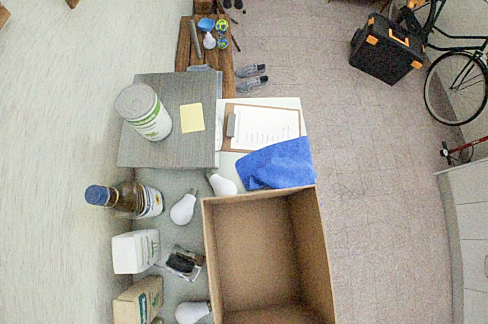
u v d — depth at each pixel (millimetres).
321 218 344
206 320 444
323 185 1363
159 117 350
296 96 1568
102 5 371
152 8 699
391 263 1211
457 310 1037
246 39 1733
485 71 944
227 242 504
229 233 511
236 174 563
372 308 1113
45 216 239
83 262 308
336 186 1365
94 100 382
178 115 430
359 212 1316
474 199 1031
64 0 252
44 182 245
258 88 1563
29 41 200
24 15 180
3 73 167
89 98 364
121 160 394
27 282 181
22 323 151
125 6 482
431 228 1294
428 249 1243
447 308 1087
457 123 1316
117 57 470
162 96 443
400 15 1333
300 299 465
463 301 1008
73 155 317
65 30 272
